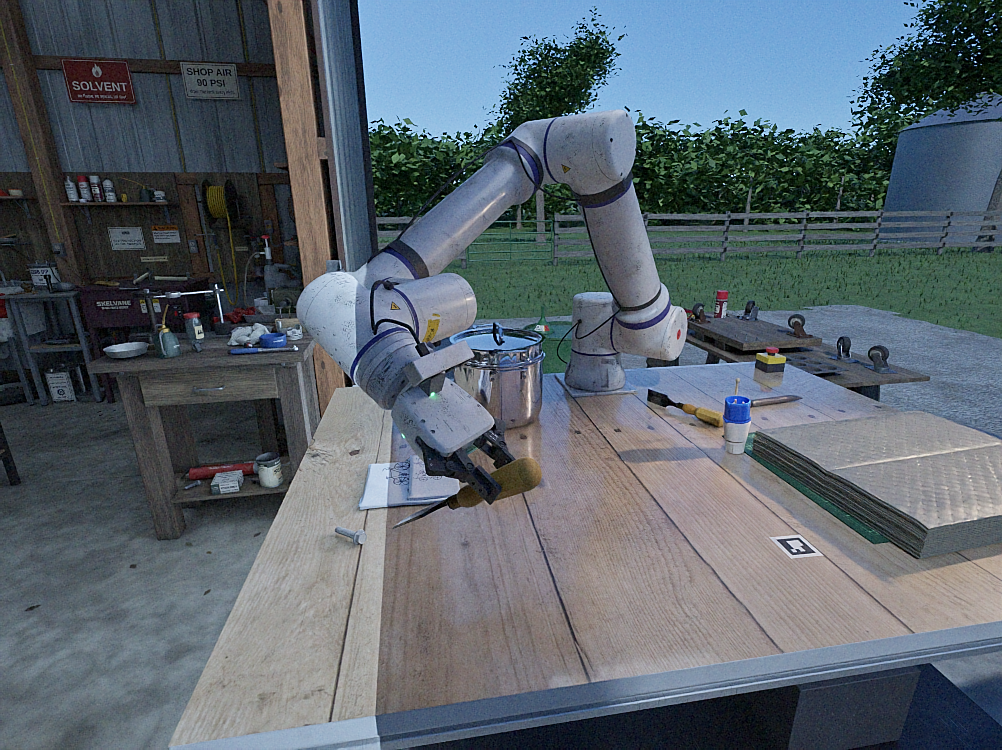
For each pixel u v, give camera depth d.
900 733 1.181
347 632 0.701
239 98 4.081
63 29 3.785
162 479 2.238
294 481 1.096
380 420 1.412
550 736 1.203
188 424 2.505
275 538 0.905
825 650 0.673
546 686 0.619
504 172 1.044
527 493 1.041
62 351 4.212
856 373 2.172
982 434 1.137
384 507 0.996
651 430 1.332
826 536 0.896
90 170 4.077
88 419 3.701
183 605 1.935
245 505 2.593
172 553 2.232
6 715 1.516
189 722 0.579
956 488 0.920
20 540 2.331
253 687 0.621
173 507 2.300
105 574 2.106
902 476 0.963
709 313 3.445
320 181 2.364
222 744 0.563
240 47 4.014
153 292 2.270
